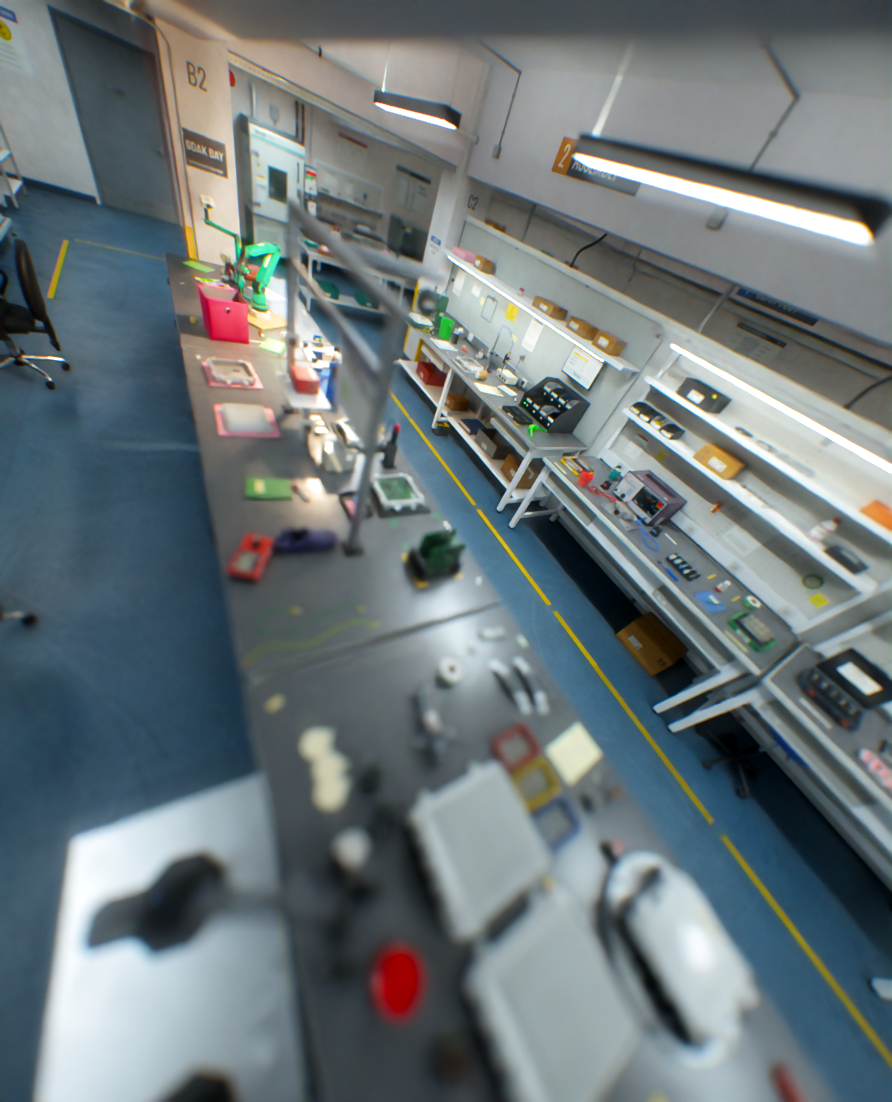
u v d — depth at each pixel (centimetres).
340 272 869.1
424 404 513.4
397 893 96.8
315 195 693.7
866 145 187.0
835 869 232.6
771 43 31.7
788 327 458.6
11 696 164.3
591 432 356.4
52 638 184.2
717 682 232.2
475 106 391.9
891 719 217.5
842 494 218.9
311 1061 124.6
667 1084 88.8
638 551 258.4
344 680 130.5
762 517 237.1
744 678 273.1
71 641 185.9
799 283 214.8
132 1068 78.6
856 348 409.0
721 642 226.9
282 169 649.8
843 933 207.7
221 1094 79.3
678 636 309.9
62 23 521.9
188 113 41.1
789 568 246.4
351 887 72.4
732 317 507.2
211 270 365.0
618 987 97.9
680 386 265.7
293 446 213.7
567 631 300.7
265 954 94.8
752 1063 96.1
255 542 151.2
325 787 107.4
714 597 244.4
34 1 502.3
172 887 68.4
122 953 88.1
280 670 137.8
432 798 109.8
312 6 78.8
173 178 669.7
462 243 467.3
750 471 255.7
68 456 262.7
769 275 225.0
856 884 230.2
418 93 369.9
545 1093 76.6
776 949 191.6
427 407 509.8
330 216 807.3
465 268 434.2
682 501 282.1
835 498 208.0
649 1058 90.8
